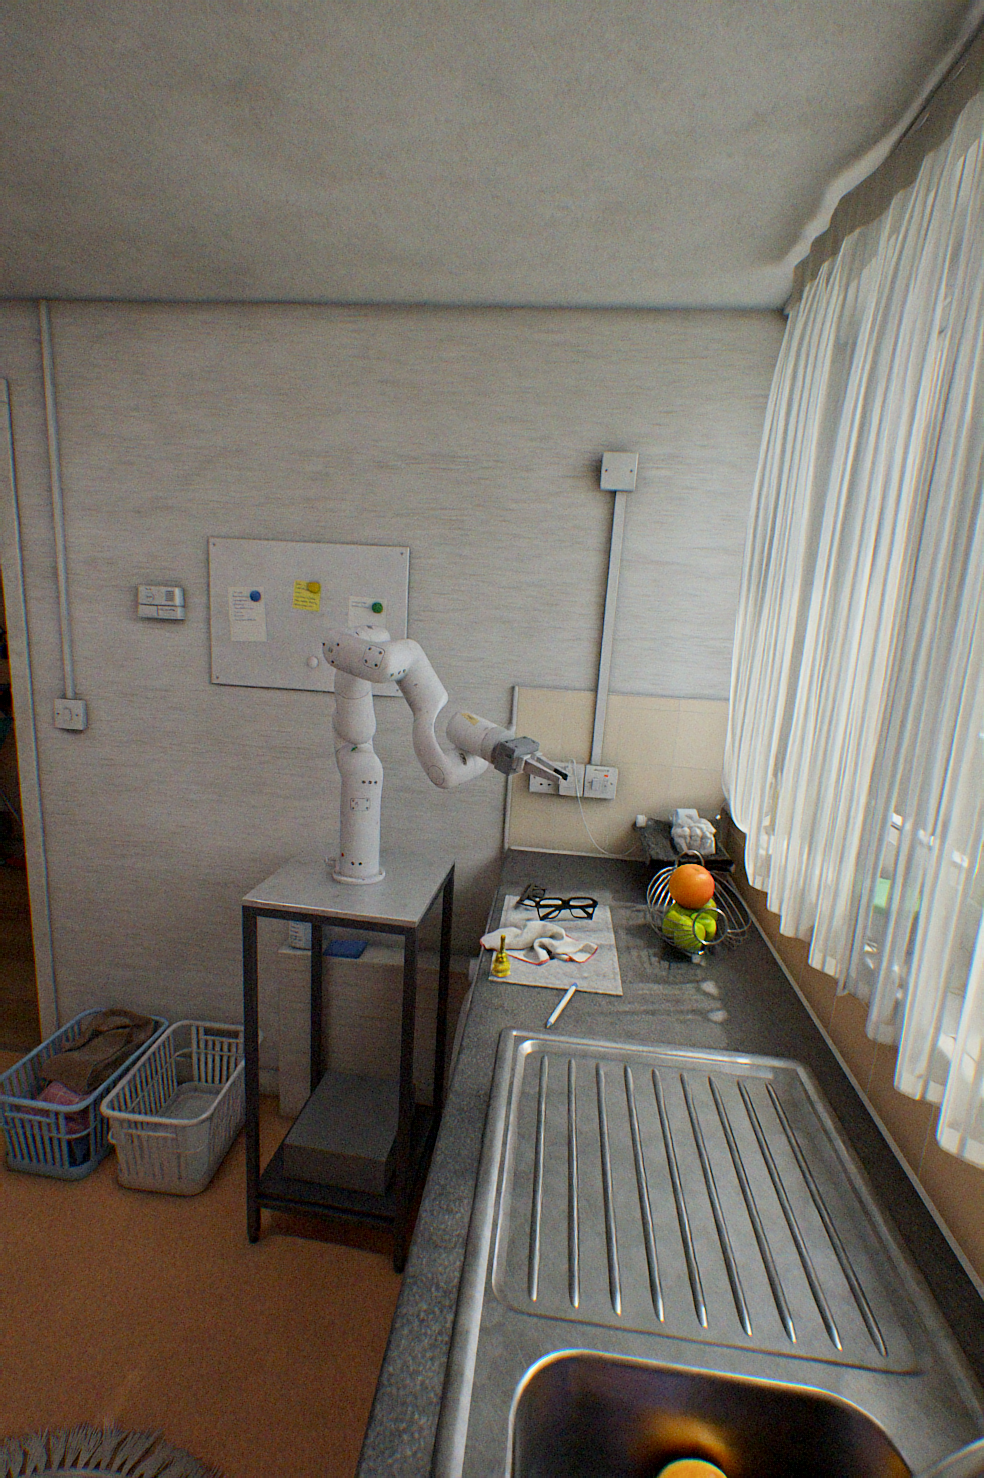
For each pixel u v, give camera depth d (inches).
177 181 50.63
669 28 35.09
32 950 121.78
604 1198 32.66
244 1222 71.38
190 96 41.86
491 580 73.85
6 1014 103.38
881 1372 25.41
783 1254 30.36
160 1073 83.74
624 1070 41.90
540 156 45.53
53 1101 74.63
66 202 54.25
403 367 70.61
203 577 77.46
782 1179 34.47
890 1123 37.26
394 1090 77.33
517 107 41.22
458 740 56.43
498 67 38.26
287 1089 85.35
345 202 52.07
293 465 73.85
